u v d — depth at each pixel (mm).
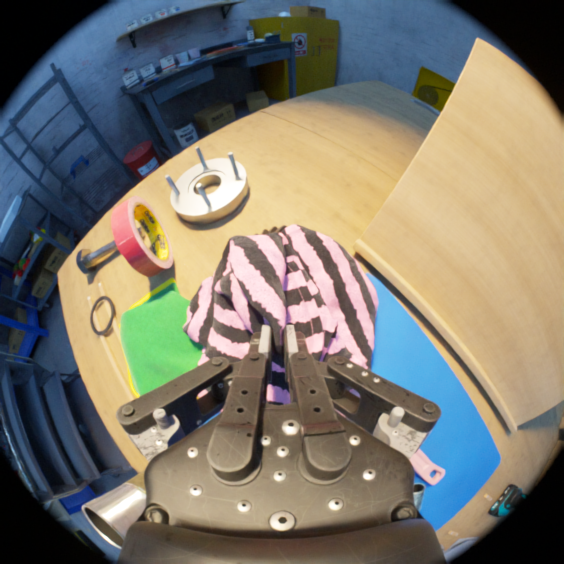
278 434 54
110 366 222
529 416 99
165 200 316
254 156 337
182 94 1237
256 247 152
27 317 960
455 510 90
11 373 307
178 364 200
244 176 284
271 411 65
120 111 960
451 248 169
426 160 150
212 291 193
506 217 111
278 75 1361
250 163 330
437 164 144
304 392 67
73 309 256
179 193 282
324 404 61
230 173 289
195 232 285
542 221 77
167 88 761
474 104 82
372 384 74
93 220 1428
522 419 110
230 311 165
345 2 583
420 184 166
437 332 214
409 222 193
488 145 95
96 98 697
